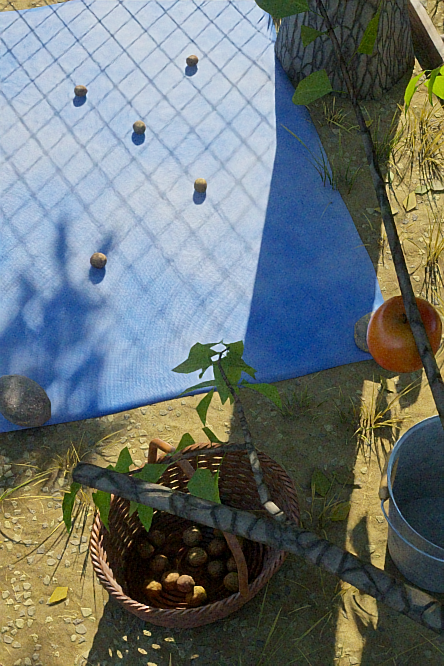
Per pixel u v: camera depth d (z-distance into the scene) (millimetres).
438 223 2460
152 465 1280
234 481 1989
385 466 1851
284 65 2723
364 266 2380
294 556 1978
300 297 2326
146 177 2521
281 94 2694
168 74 2730
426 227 2452
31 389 2116
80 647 1869
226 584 1910
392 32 2626
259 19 2865
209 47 2795
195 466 1961
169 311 2296
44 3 2886
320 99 2691
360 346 2233
